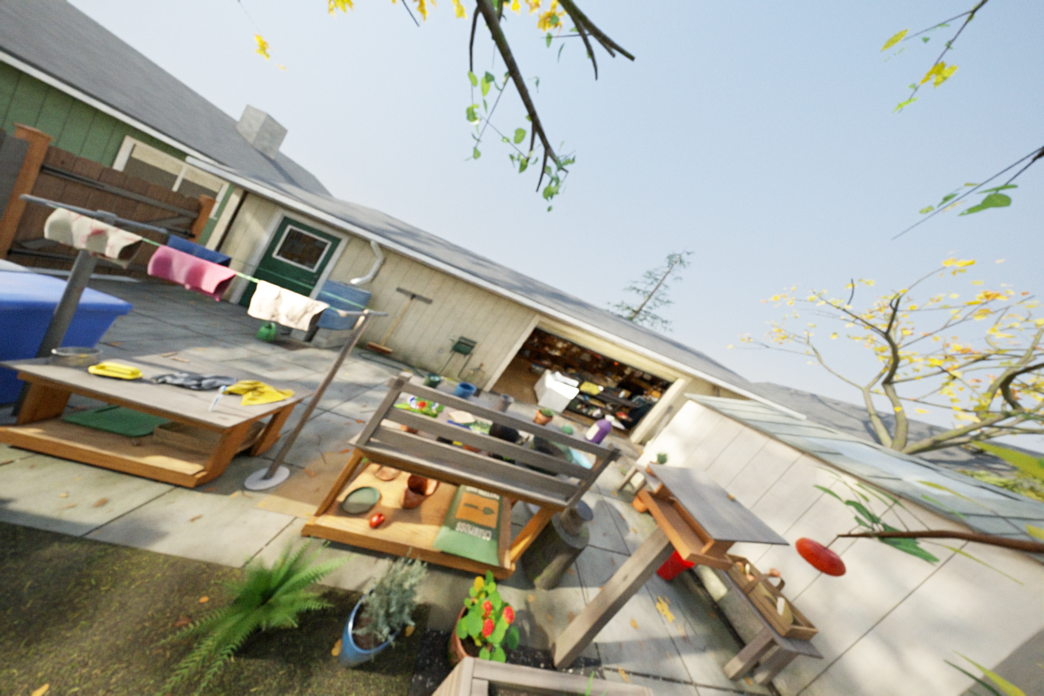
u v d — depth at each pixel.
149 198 2.544
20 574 0.736
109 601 0.751
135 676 0.657
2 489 0.888
